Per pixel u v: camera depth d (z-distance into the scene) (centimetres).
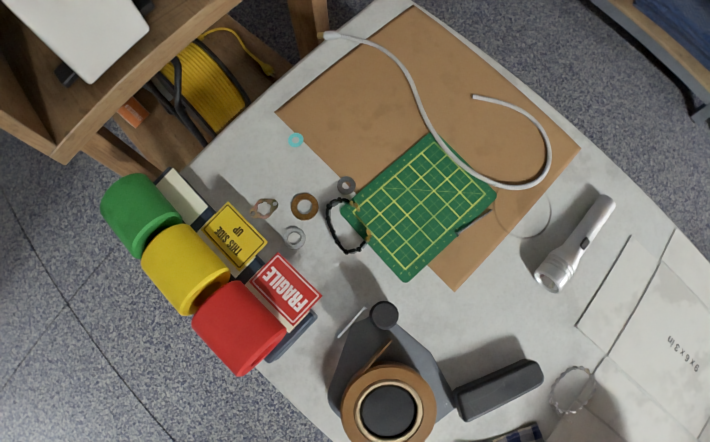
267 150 56.5
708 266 51.7
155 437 112.9
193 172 55.8
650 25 127.8
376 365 45.7
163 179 50.3
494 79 59.2
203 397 116.6
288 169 55.8
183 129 114.3
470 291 51.8
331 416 48.1
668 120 139.7
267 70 115.7
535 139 56.9
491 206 54.4
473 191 54.7
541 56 145.5
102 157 57.7
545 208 54.4
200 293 44.8
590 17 151.4
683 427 46.2
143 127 114.7
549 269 48.4
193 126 90.3
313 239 53.5
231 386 117.6
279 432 114.3
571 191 55.0
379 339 50.2
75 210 131.3
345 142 56.7
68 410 113.9
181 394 116.7
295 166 55.9
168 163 111.7
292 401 48.7
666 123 139.3
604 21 151.1
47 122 45.1
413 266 52.3
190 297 39.7
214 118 94.7
